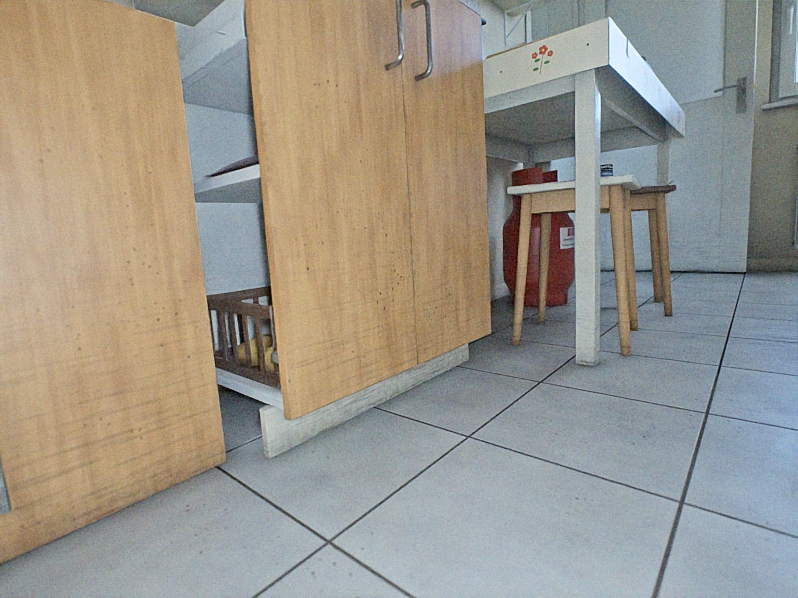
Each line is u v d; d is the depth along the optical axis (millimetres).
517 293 1198
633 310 1285
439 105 847
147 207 559
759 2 2313
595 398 819
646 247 2703
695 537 446
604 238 2869
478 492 548
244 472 628
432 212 844
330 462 643
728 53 2295
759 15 2321
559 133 1783
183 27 878
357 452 668
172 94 576
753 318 1361
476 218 974
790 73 2318
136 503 565
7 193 453
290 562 446
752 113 2263
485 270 1016
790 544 427
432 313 859
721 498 505
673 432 670
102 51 513
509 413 776
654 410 751
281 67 571
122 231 539
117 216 534
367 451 670
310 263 622
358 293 699
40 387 482
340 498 553
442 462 625
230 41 606
